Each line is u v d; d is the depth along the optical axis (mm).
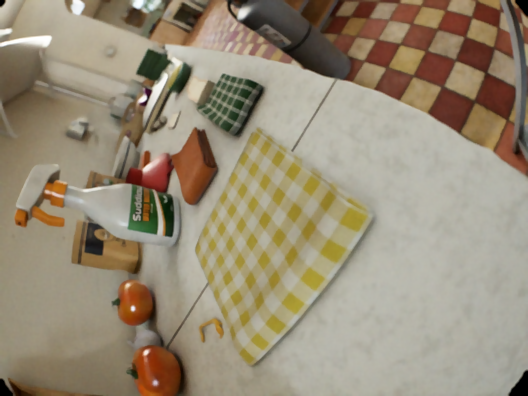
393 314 104
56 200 233
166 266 342
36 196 209
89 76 2037
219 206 246
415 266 103
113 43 1989
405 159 120
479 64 603
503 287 64
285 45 989
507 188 72
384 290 112
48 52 1635
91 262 399
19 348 209
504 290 63
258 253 187
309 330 139
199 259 257
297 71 211
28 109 816
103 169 857
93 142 972
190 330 251
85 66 1972
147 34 5052
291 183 175
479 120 614
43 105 939
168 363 229
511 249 65
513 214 68
